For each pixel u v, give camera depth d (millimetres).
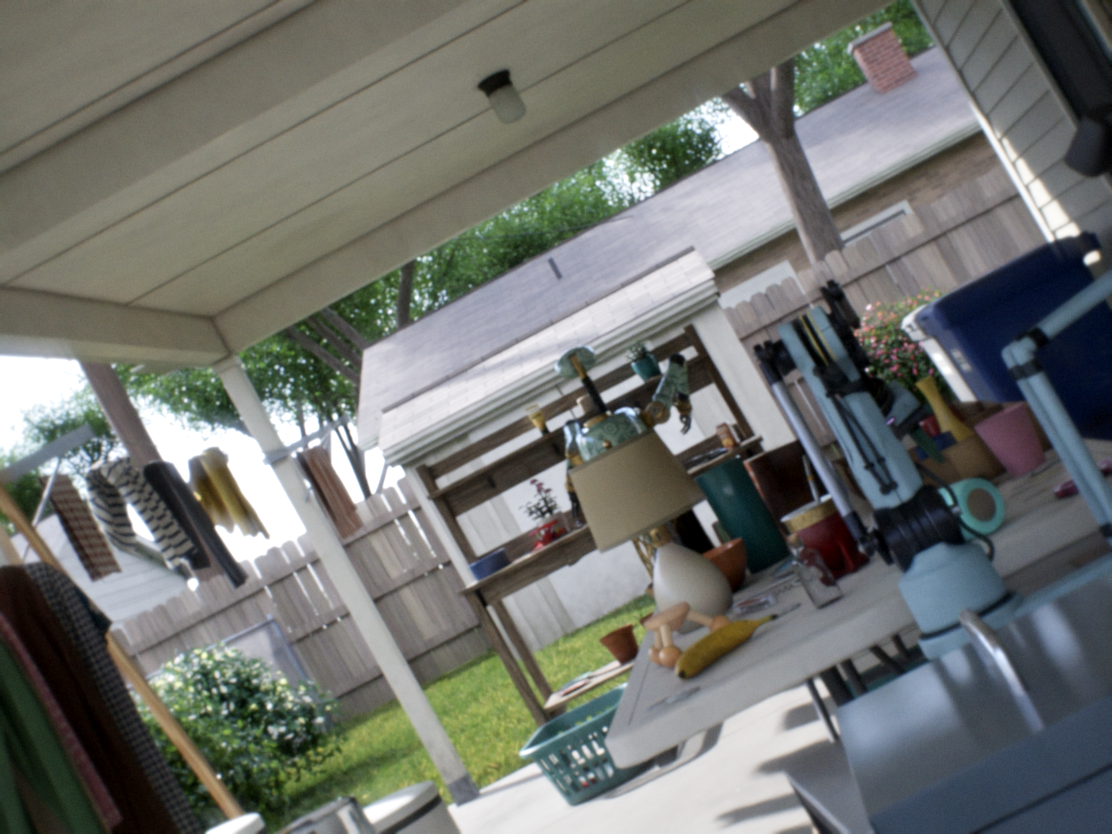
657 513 2892
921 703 1060
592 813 6382
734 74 8116
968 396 7693
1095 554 6258
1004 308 6878
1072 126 6562
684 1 6960
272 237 7341
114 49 4391
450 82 6353
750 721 6574
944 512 2033
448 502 8320
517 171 8200
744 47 8112
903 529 2041
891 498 2061
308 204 7089
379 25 4781
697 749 6565
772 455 3437
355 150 6619
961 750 906
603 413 7346
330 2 4792
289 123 5819
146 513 5780
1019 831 868
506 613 8249
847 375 2360
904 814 873
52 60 4257
